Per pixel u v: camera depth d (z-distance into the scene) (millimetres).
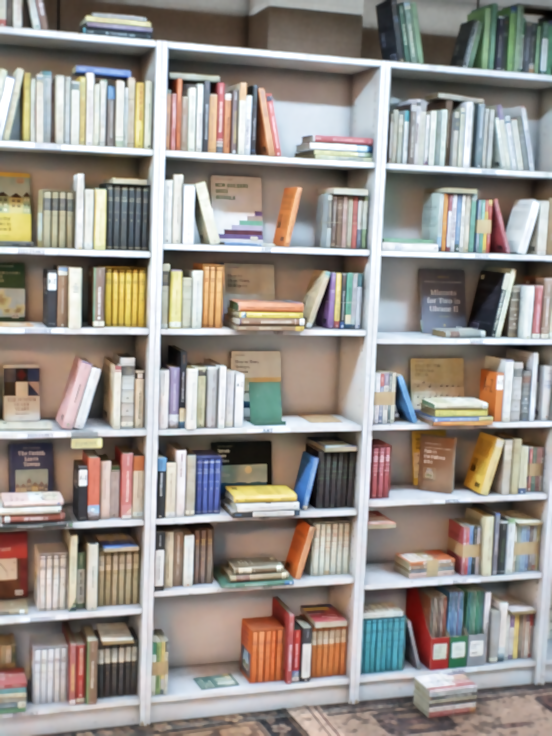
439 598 4315
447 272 4374
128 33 3655
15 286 3856
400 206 4293
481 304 4355
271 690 4109
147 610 3909
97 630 4041
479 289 4393
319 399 4297
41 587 3830
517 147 4143
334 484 4113
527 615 4454
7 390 3894
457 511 4550
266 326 3877
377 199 3969
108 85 3894
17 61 3791
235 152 3818
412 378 4382
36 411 3920
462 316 4382
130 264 4001
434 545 4538
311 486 4072
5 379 3896
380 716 4116
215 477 3969
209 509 3978
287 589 4362
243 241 4054
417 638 4418
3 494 3796
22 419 3903
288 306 3896
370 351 4039
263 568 4032
